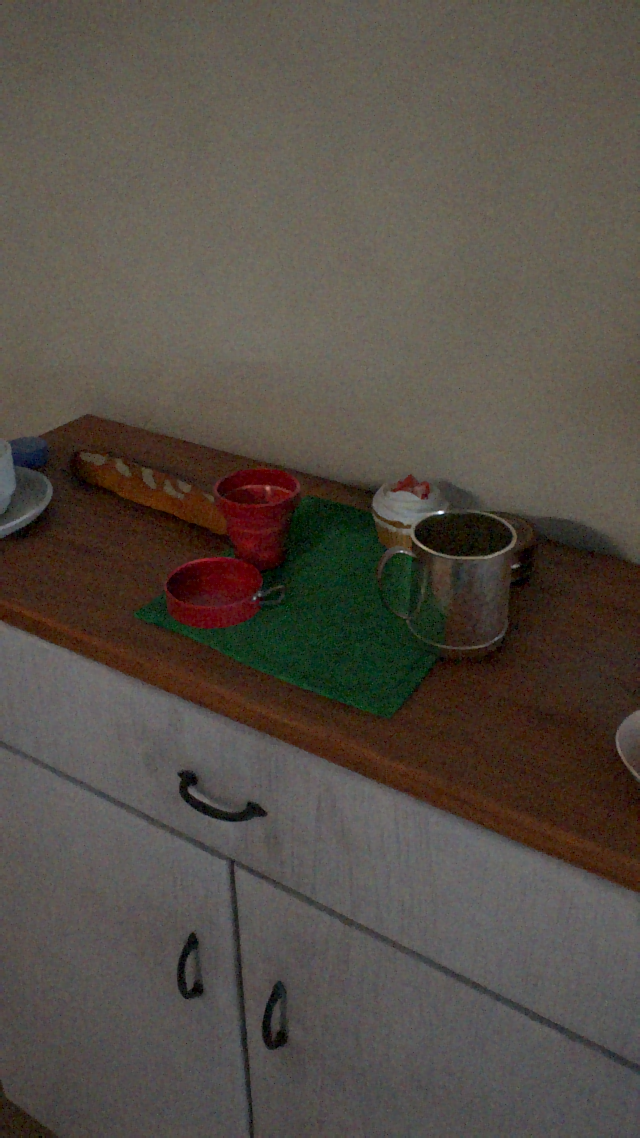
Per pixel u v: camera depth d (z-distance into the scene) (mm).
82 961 1060
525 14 737
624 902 609
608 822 609
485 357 874
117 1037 1095
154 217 1006
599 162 753
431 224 848
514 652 761
